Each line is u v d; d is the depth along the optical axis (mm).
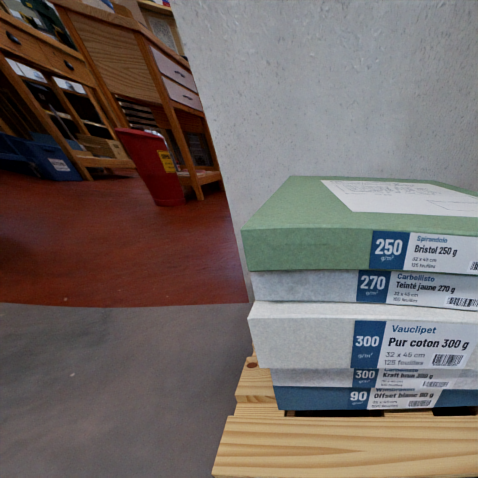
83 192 2360
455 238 171
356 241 172
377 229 167
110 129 4206
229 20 412
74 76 2990
